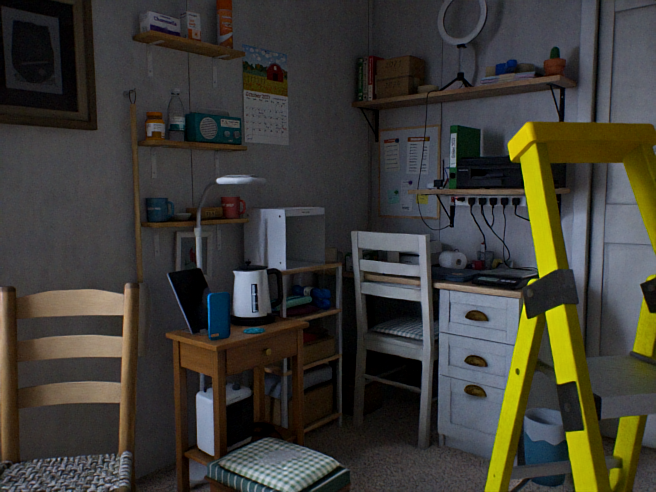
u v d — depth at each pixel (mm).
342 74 3107
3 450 1617
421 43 3070
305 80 2897
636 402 1125
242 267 2275
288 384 2601
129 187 2212
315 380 2693
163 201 2225
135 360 1688
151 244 2298
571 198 2628
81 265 2090
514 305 2290
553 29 2623
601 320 2630
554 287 1178
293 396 2311
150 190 2280
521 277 2341
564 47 2598
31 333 1975
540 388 2502
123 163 2188
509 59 2766
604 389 1152
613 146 1332
